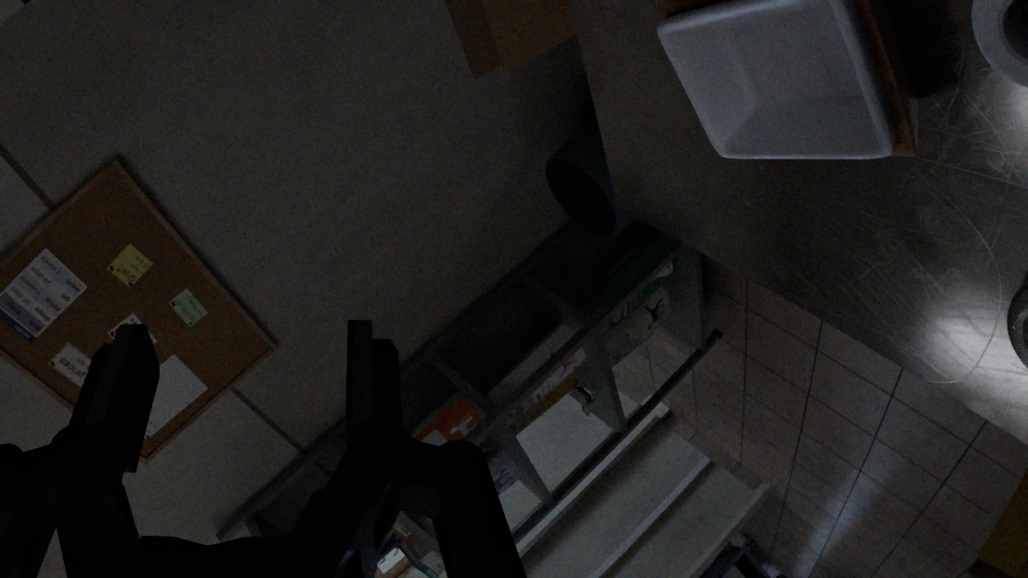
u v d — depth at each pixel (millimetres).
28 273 1084
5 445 125
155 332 1347
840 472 2451
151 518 1579
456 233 1842
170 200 1244
